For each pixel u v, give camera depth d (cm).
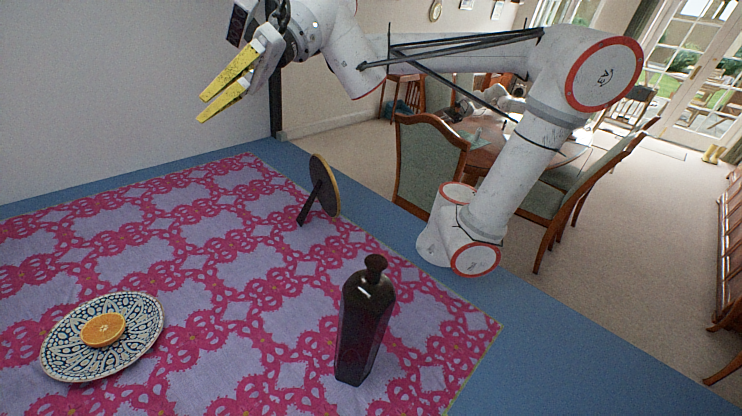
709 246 287.1
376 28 368.7
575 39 53.2
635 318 208.3
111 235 88.8
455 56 64.5
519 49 64.2
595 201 328.6
